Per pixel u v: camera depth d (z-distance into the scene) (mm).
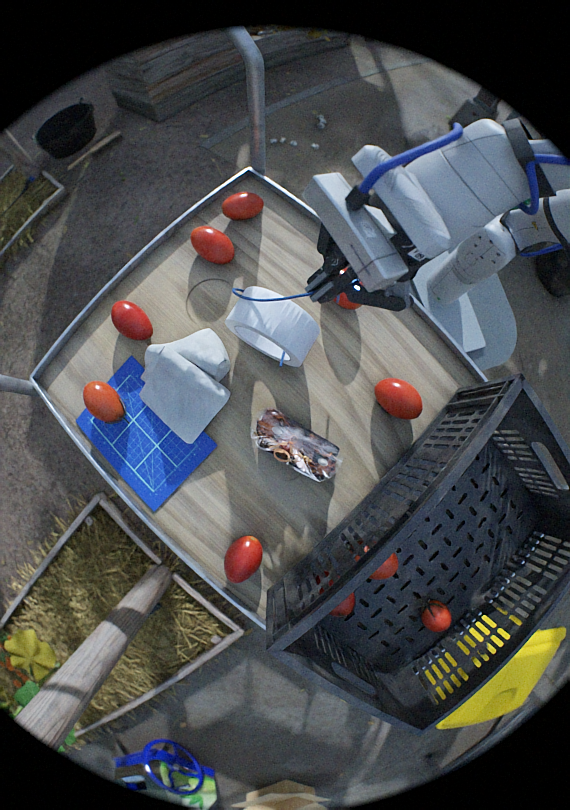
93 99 1168
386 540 336
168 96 1012
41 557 1086
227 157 1144
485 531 470
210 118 1153
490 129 134
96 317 493
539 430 341
